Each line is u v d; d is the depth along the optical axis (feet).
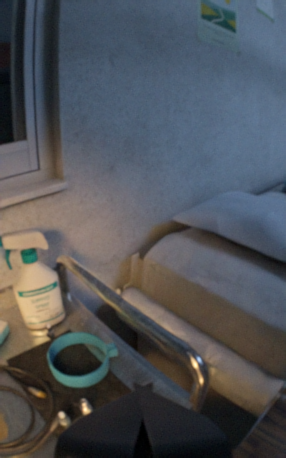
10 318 1.876
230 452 0.166
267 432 3.239
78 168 2.287
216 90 3.148
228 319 2.238
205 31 2.671
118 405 0.284
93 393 1.361
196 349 2.177
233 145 3.779
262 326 1.989
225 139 3.596
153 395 0.328
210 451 0.168
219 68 3.053
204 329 2.457
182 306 2.615
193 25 2.529
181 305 2.622
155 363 3.450
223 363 2.008
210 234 2.951
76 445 0.174
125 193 2.731
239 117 3.677
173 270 2.632
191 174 3.329
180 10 2.335
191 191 3.436
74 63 1.900
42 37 1.742
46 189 2.073
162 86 2.573
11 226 2.036
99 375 1.423
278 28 3.792
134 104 2.434
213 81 3.056
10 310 1.954
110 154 2.457
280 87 4.370
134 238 3.022
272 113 4.389
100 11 1.826
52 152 2.209
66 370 1.496
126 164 2.619
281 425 3.299
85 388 1.389
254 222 2.536
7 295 2.181
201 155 3.345
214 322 2.360
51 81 1.962
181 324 2.411
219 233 2.658
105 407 0.273
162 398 0.312
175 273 2.606
